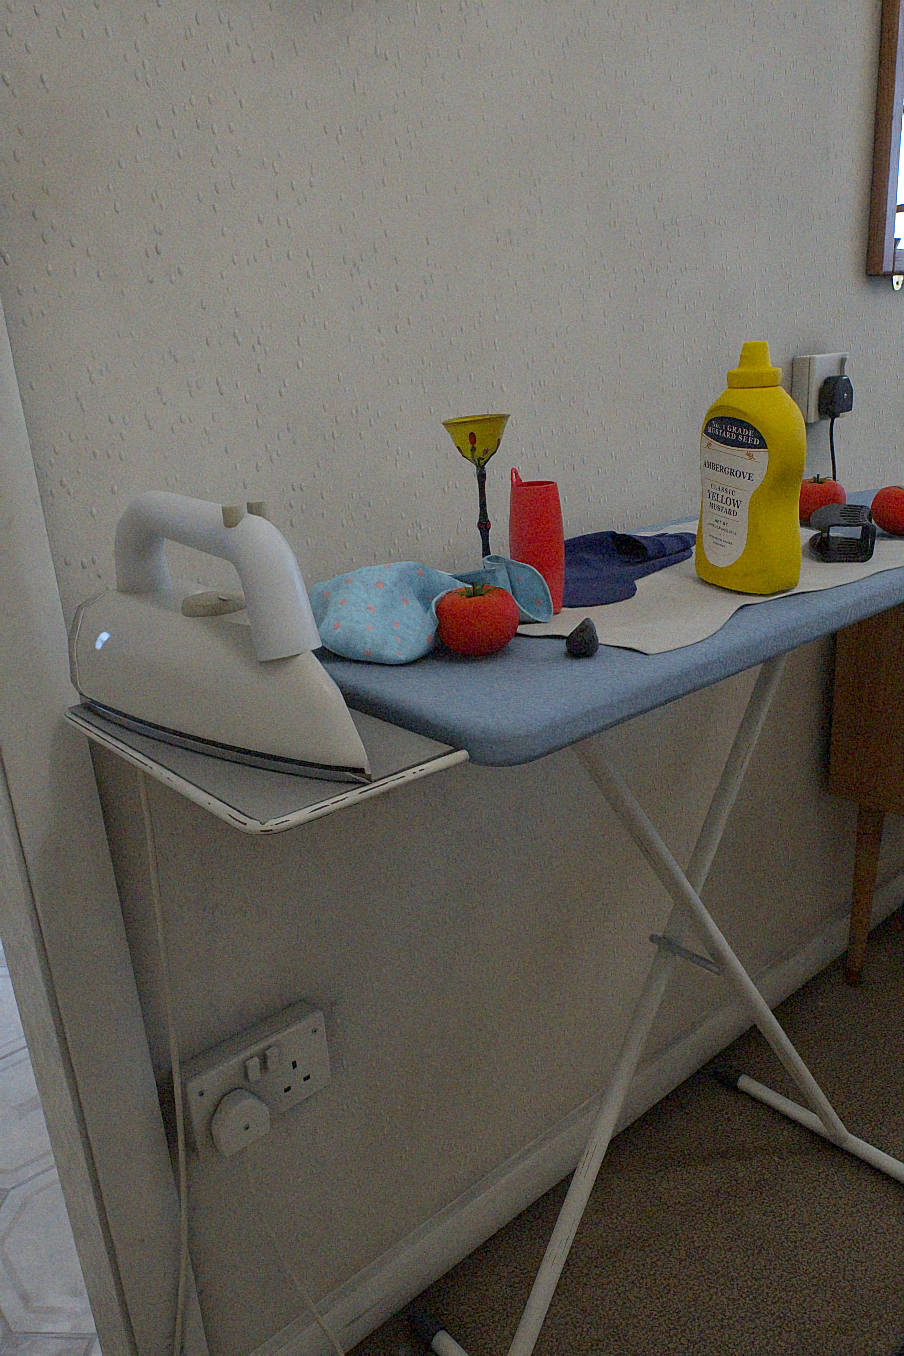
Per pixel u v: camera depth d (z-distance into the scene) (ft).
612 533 3.140
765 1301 3.789
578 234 3.390
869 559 2.893
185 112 2.458
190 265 2.542
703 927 3.267
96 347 2.432
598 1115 3.495
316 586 2.518
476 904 3.731
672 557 3.044
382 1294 3.752
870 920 5.963
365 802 3.279
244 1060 3.024
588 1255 4.030
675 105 3.570
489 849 3.717
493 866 3.750
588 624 2.194
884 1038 5.122
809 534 3.305
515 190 3.176
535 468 3.478
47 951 2.641
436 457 3.184
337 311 2.845
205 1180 3.161
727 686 4.541
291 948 3.200
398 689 2.111
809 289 4.336
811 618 2.475
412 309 3.011
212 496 2.709
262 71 2.563
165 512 2.039
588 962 4.268
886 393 4.942
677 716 4.332
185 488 2.654
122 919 2.729
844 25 4.122
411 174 2.914
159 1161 2.964
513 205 3.182
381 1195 3.711
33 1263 4.168
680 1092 4.856
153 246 2.473
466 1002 3.805
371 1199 3.680
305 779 1.825
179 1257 3.085
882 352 4.839
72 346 2.395
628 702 2.055
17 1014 5.801
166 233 2.487
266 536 1.828
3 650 2.396
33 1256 4.202
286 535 2.883
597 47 3.278
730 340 4.047
